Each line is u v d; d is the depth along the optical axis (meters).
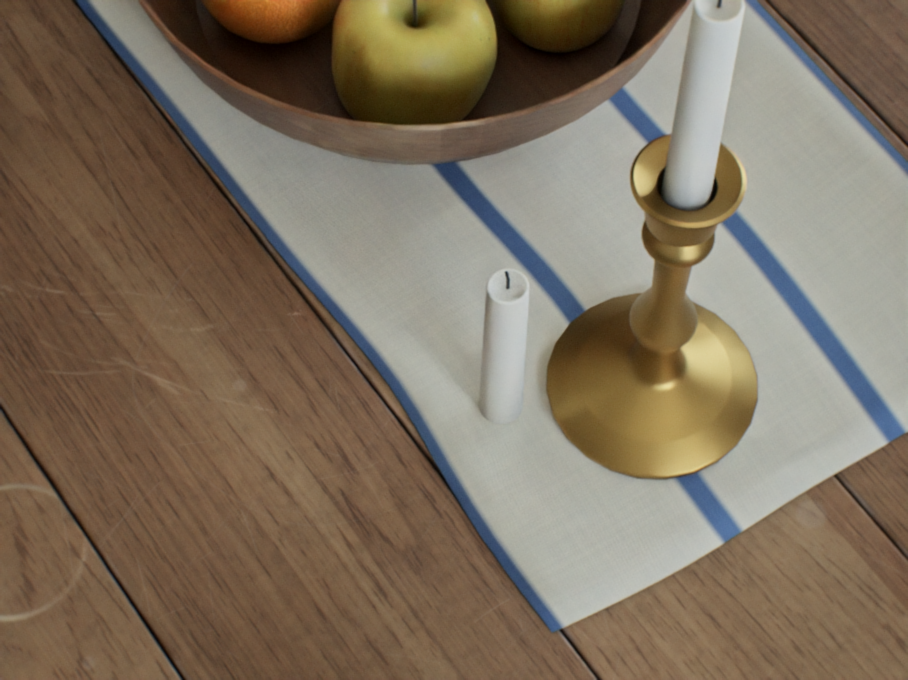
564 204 1.020
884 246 1.009
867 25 1.076
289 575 0.925
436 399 0.967
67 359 0.977
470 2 0.981
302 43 1.047
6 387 0.969
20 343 0.981
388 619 0.915
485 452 0.954
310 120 0.946
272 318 0.989
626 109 1.047
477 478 0.947
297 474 0.949
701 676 0.904
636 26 1.050
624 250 1.007
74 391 0.969
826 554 0.932
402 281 0.997
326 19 1.024
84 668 0.903
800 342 0.983
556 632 0.913
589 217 1.016
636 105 1.049
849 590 0.924
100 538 0.933
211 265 1.003
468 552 0.931
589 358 0.961
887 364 0.978
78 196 1.021
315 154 1.032
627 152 1.035
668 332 0.908
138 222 1.014
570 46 1.026
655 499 0.943
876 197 1.023
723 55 0.754
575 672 0.904
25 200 1.020
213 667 0.904
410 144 0.956
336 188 1.023
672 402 0.945
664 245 0.856
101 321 0.987
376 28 0.969
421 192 1.022
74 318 0.988
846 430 0.961
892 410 0.966
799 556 0.931
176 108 1.045
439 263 1.002
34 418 0.962
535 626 0.914
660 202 0.831
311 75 1.038
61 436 0.957
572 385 0.958
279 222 1.013
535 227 1.013
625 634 0.913
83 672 0.902
